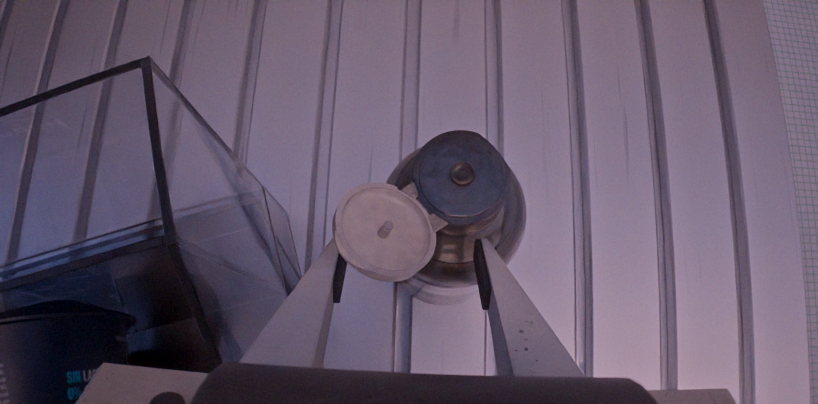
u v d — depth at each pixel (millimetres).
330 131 367
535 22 368
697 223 337
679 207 339
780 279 328
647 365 319
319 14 373
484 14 371
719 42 366
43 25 380
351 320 329
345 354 325
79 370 191
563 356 143
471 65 362
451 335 326
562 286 331
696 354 320
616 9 370
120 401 91
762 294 326
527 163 347
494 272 182
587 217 341
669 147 348
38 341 181
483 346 324
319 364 149
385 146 352
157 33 374
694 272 330
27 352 177
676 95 356
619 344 323
